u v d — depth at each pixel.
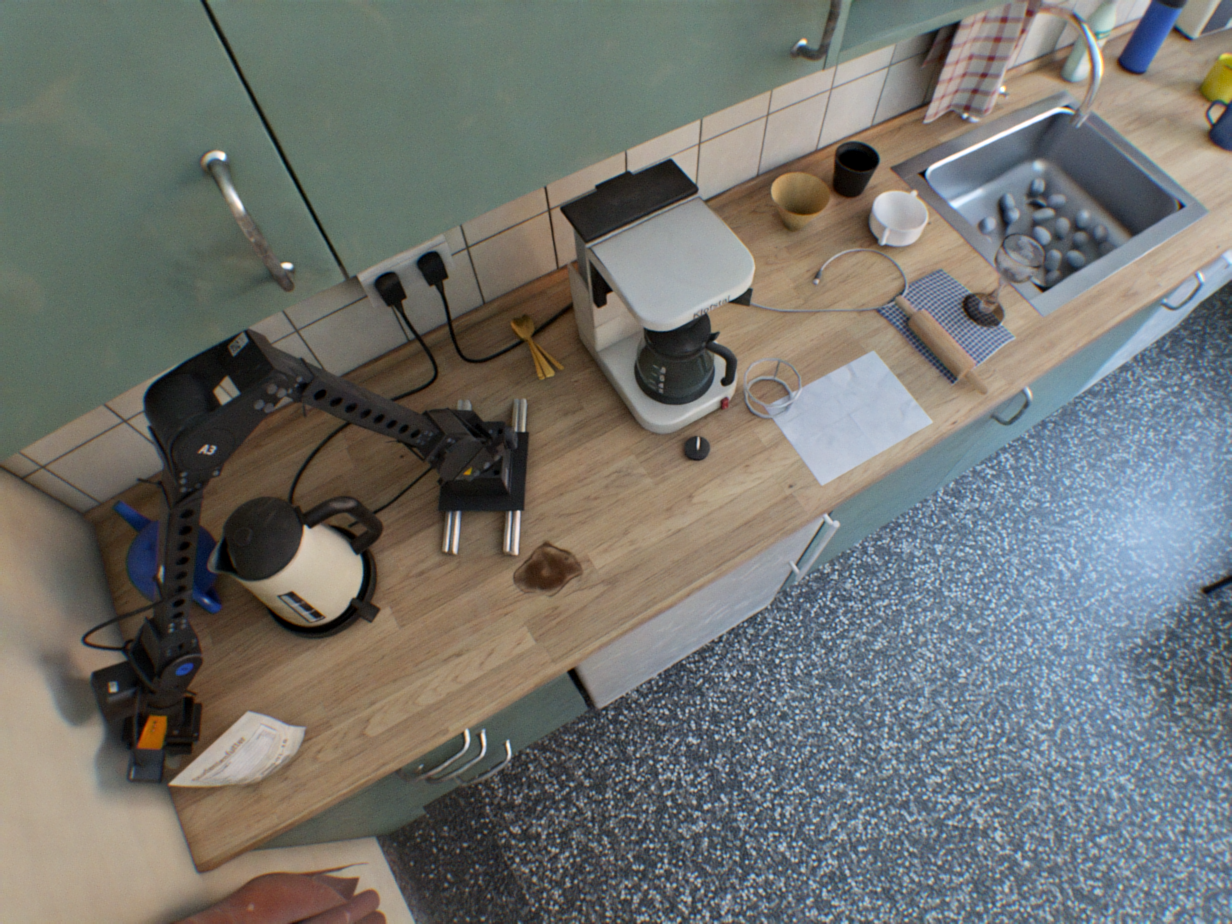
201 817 0.978
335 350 1.197
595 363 1.286
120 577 1.139
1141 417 2.219
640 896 1.703
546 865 1.740
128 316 0.567
